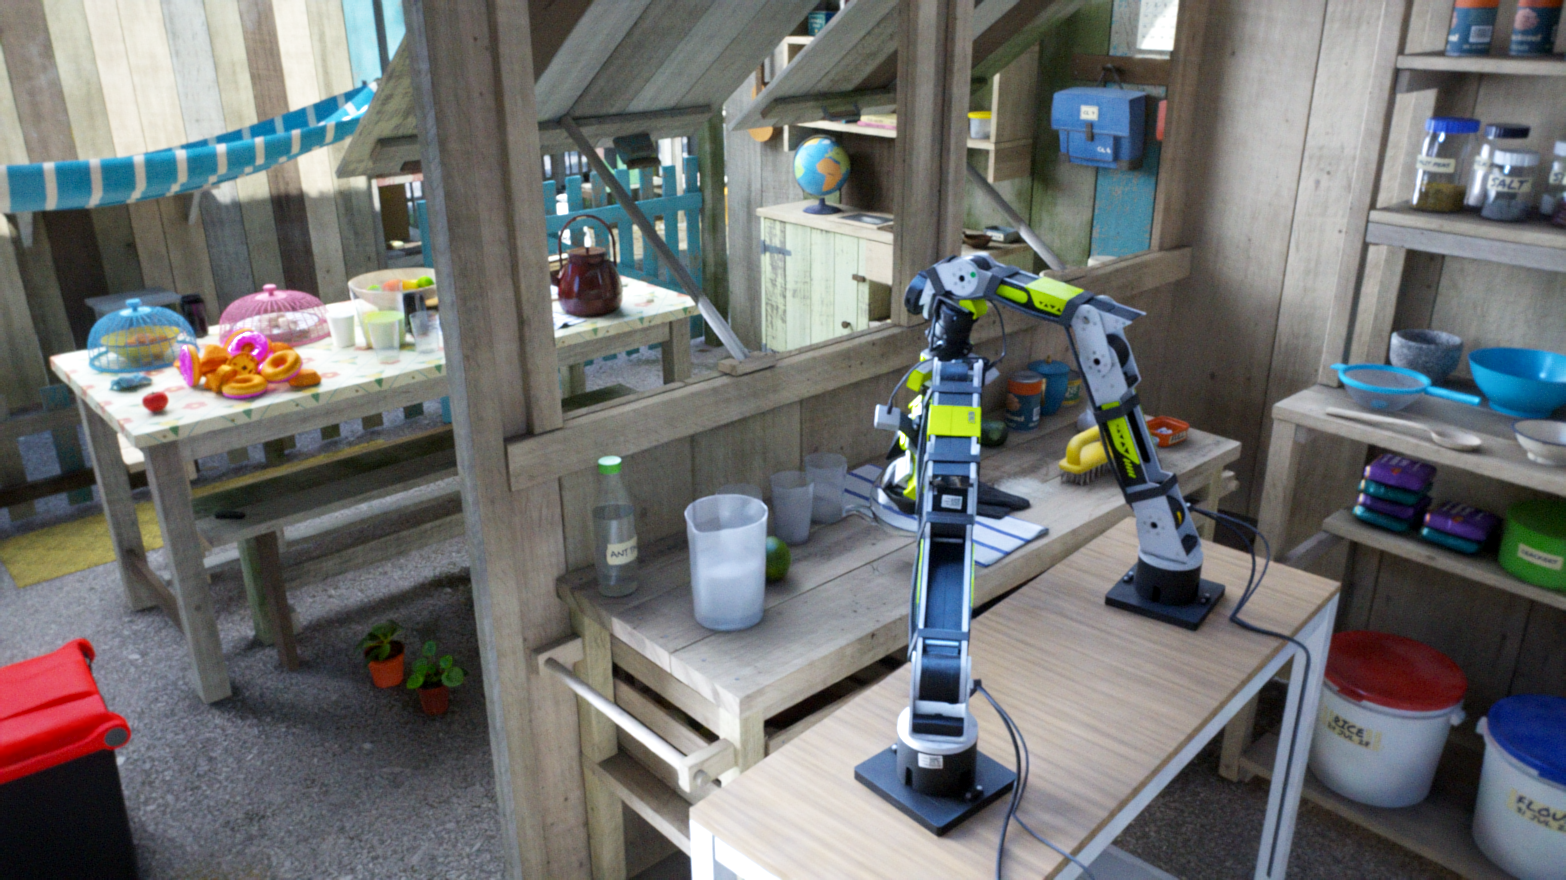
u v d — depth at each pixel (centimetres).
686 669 168.2
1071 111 392.6
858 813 137.1
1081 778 142.7
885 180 481.1
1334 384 249.3
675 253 565.0
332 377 307.7
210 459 459.0
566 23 198.2
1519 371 242.9
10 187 356.0
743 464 214.9
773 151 526.7
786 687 166.0
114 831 236.7
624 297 380.1
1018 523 207.7
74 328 514.6
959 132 226.0
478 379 170.4
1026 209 432.8
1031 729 151.9
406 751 286.4
